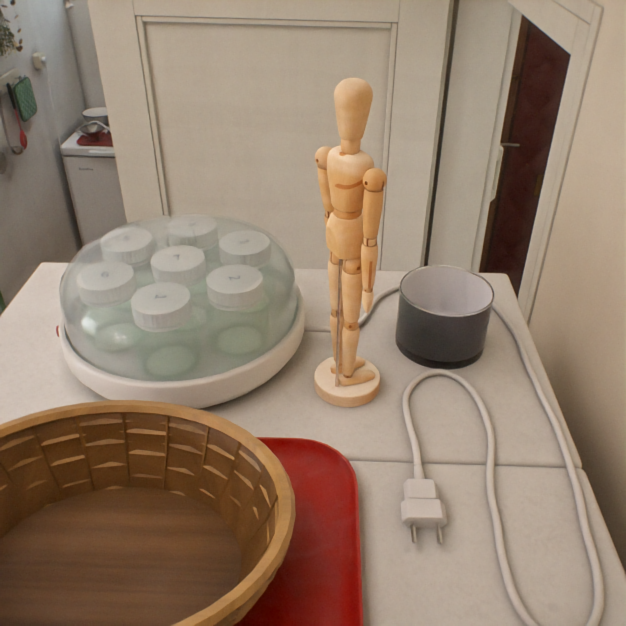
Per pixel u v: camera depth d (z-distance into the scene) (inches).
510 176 129.64
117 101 70.16
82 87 159.34
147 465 20.17
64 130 149.73
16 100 123.85
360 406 24.09
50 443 19.50
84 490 20.11
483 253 140.25
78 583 17.59
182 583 17.60
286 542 15.76
